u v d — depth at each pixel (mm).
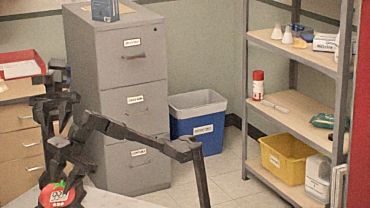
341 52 2676
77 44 3495
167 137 3521
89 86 3419
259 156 4029
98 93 3274
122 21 3220
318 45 3014
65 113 1745
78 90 3669
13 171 3196
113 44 3199
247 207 3433
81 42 3406
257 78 3466
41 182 2192
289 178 3376
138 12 3411
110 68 3234
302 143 3614
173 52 4119
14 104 3086
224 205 3460
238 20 4185
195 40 4163
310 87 3558
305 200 3253
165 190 3640
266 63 3953
